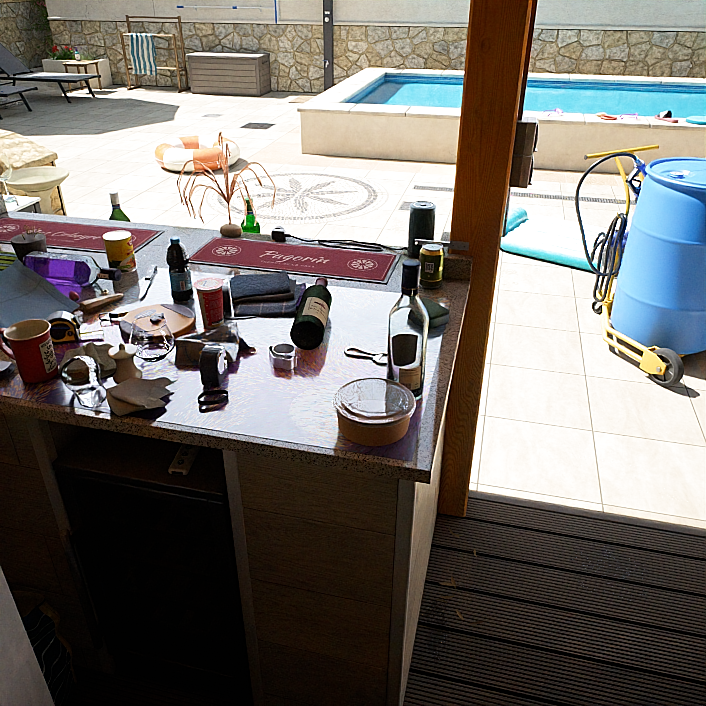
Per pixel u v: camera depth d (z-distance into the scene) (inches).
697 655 71.94
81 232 83.28
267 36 402.64
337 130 264.89
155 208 209.11
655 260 115.84
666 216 112.01
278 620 57.83
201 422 48.20
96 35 429.03
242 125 324.16
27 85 440.13
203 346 55.47
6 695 31.90
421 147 260.06
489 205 67.51
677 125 233.19
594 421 109.60
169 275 64.82
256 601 57.24
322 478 47.92
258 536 52.86
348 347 57.47
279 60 408.27
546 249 168.55
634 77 339.86
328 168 252.46
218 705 67.03
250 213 96.28
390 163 259.20
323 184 232.94
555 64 372.25
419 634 74.26
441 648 72.67
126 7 416.16
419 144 259.67
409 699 67.53
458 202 68.15
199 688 67.20
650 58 359.05
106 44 430.27
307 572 53.59
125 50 412.17
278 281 67.71
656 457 101.44
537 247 169.79
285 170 249.82
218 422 48.20
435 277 67.74
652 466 99.58
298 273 72.04
